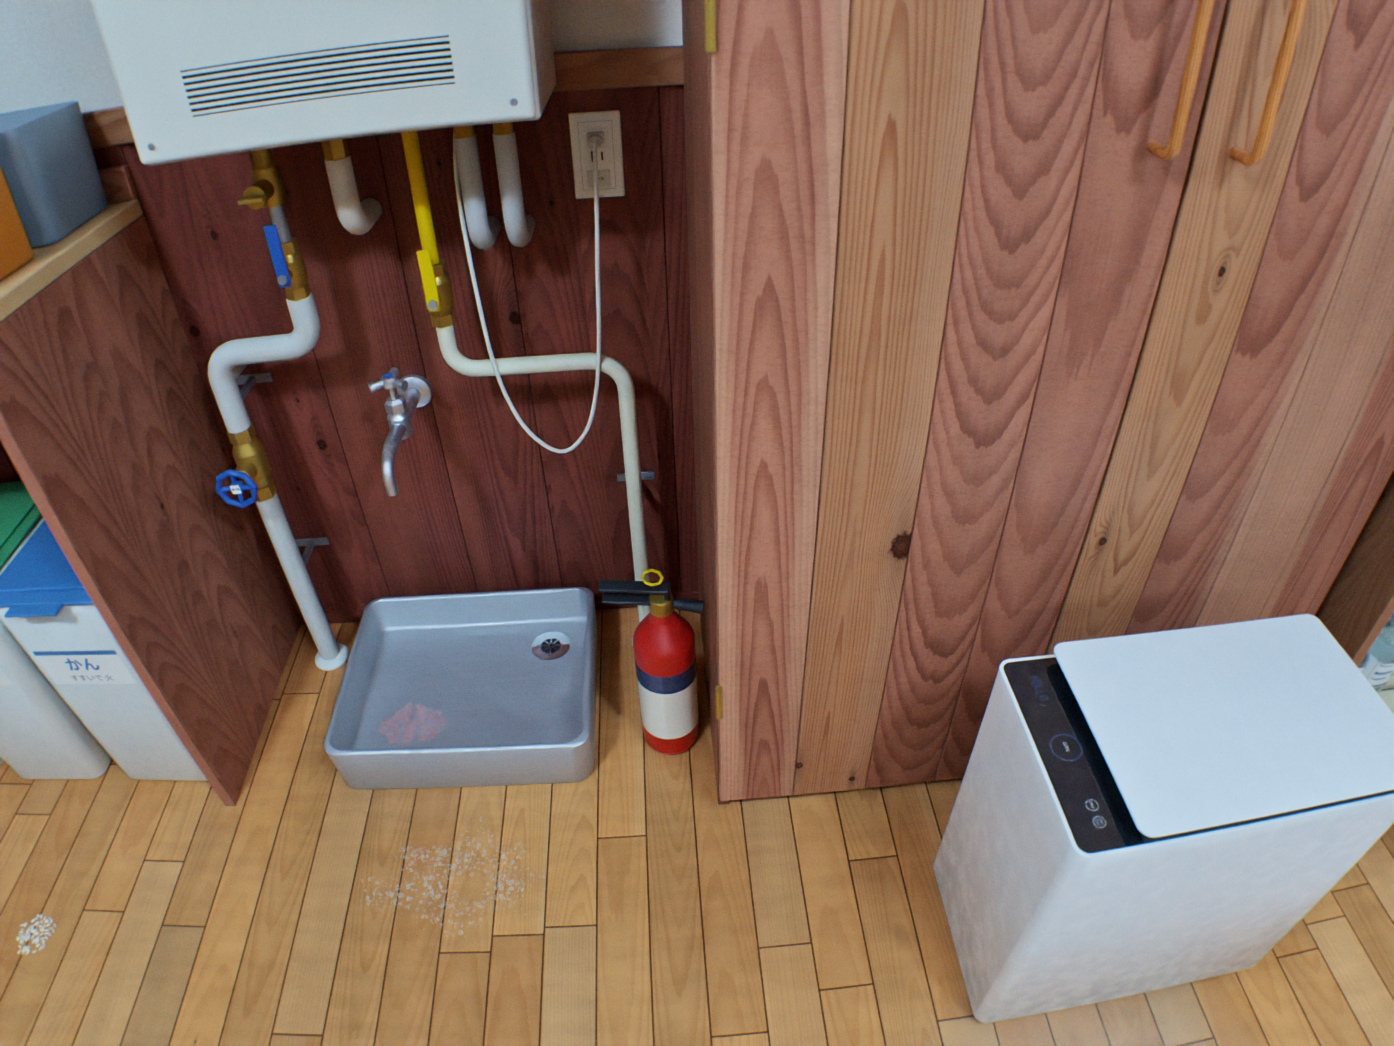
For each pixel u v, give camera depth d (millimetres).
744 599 995
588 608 1498
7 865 1164
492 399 1343
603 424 1389
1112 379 843
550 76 965
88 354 968
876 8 611
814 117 664
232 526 1354
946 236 736
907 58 637
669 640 1227
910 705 1147
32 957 1050
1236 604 1083
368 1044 996
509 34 797
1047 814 798
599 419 1383
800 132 671
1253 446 912
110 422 1016
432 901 1166
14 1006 992
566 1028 1026
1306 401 877
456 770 1288
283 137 834
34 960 1047
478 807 1295
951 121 671
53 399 899
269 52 777
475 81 823
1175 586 1048
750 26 615
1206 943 932
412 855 1225
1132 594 1049
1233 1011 995
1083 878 758
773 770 1215
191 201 1090
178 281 1161
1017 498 933
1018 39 630
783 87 647
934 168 696
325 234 1146
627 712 1446
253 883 1173
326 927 1125
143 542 1085
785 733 1162
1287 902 889
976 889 1006
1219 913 873
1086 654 905
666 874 1207
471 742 1353
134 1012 1002
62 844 1201
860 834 1253
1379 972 1012
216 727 1247
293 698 1464
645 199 1163
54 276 898
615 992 1066
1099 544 988
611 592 1201
